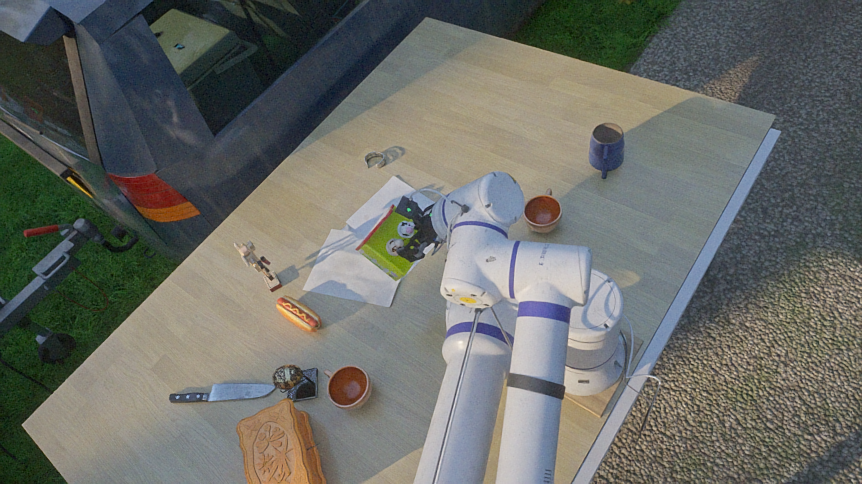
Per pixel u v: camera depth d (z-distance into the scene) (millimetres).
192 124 1723
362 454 1308
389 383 1392
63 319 2802
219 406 1450
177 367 1540
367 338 1474
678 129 1651
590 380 1229
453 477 919
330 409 1385
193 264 1735
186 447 1405
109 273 2889
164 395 1500
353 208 1732
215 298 1646
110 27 1535
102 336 2689
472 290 908
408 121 1898
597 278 1114
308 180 1838
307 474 1201
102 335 2697
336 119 1976
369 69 2151
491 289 919
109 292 2834
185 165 1764
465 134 1812
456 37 2097
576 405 1273
